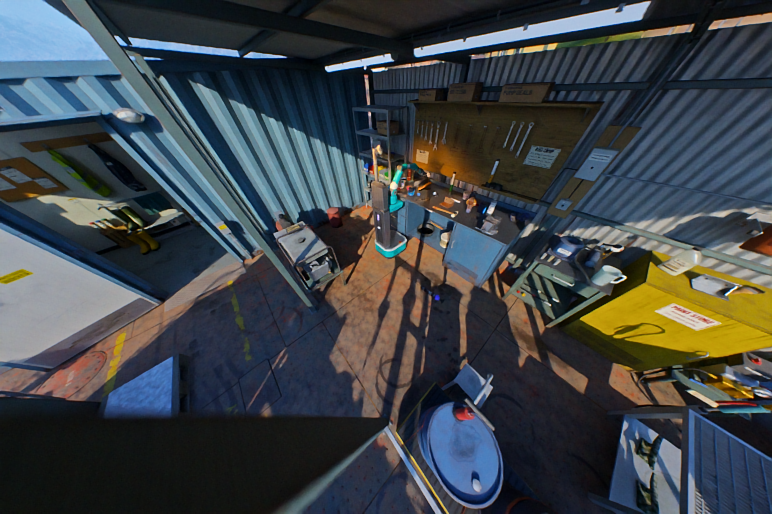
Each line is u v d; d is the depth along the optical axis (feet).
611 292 4.705
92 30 2.086
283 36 4.737
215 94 6.417
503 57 5.372
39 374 6.524
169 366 6.031
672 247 4.808
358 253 10.094
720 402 3.262
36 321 5.944
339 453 0.746
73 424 0.185
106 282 6.822
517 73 5.330
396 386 5.635
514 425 4.864
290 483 0.403
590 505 3.917
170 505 0.213
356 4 3.066
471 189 8.221
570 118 4.810
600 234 5.730
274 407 5.445
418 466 4.170
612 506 3.529
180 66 5.672
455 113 6.854
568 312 5.749
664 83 3.715
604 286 4.842
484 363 5.937
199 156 3.152
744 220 3.789
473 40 3.531
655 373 5.479
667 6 3.112
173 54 5.314
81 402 5.326
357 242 10.785
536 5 2.812
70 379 6.328
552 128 5.150
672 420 4.754
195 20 3.721
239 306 8.076
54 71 4.564
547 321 6.786
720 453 3.163
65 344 6.587
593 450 4.468
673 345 4.426
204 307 8.149
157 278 9.590
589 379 5.471
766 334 3.382
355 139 10.767
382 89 9.108
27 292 5.633
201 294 8.687
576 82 4.605
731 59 3.255
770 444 4.368
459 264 8.042
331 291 8.357
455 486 2.751
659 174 4.379
